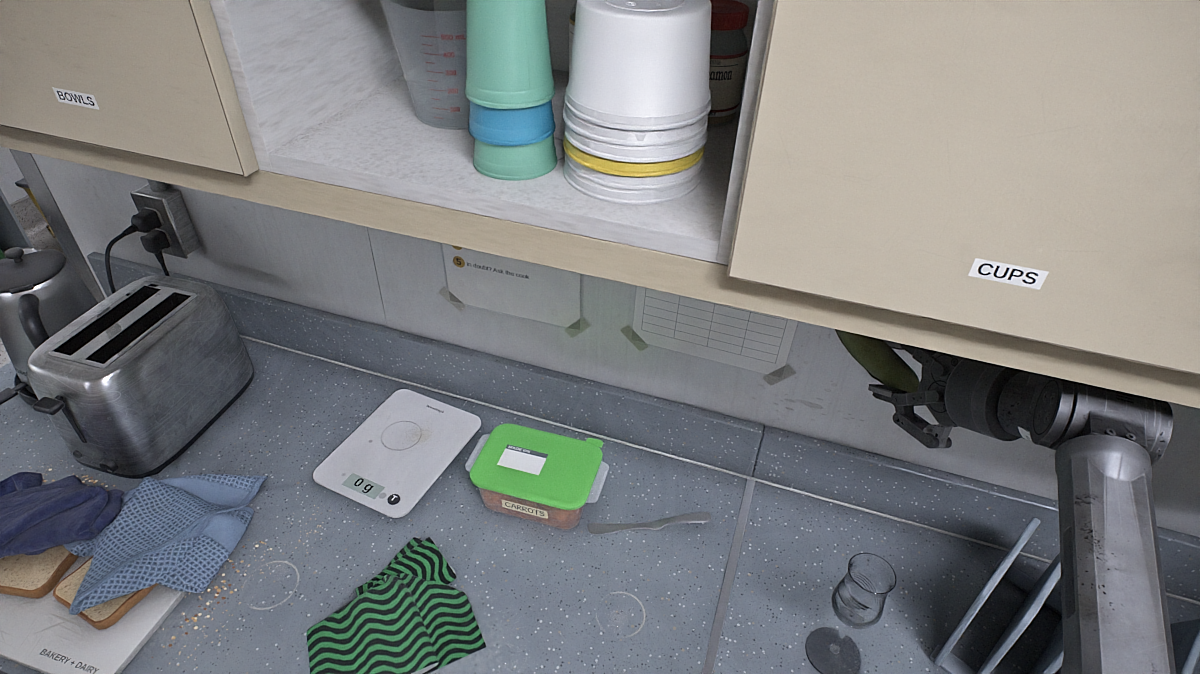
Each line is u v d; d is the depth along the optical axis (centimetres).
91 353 97.0
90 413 95.3
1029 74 36.5
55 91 62.3
